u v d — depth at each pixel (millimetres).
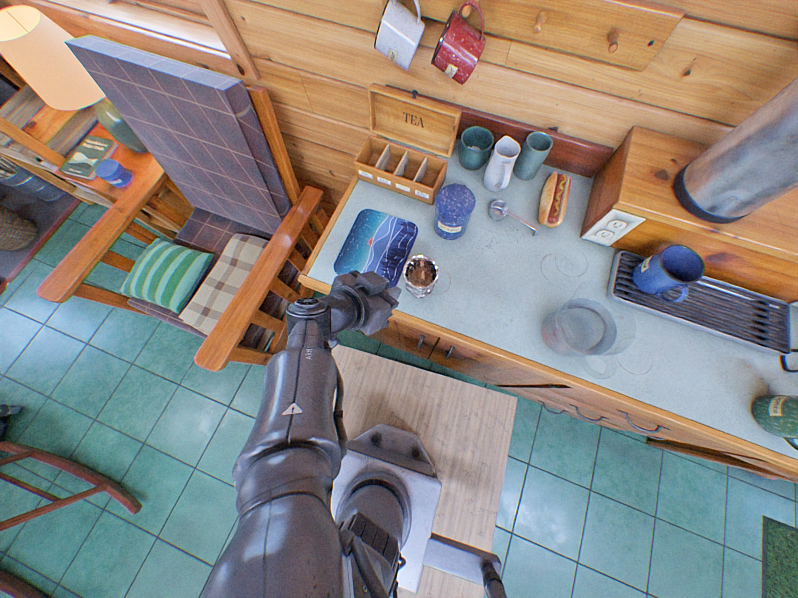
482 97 661
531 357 595
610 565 1220
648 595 1189
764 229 520
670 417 559
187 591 1197
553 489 1305
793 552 1227
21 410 1414
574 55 529
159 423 1394
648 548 1237
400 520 404
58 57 848
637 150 575
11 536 1257
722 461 1027
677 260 586
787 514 1273
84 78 902
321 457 147
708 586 1197
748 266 576
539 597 1188
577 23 474
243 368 1471
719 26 436
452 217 579
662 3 433
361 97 781
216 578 99
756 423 556
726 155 453
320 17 631
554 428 1382
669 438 845
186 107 778
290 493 124
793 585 1193
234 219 1201
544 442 1364
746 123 432
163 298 1056
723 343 603
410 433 643
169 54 896
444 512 614
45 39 819
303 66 759
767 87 474
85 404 1421
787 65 444
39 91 892
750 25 421
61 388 1444
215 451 1356
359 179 732
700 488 1305
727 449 679
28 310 1569
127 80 777
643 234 600
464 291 639
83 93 915
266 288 960
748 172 434
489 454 647
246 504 123
